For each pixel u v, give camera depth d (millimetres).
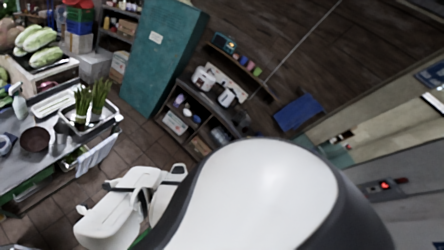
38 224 1341
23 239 1261
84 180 1577
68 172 1408
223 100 1078
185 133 1808
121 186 265
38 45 896
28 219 1362
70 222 1360
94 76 2309
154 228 60
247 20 529
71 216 1387
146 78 1654
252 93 861
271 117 747
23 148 805
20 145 871
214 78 1051
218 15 733
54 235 1292
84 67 2235
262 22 427
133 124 1979
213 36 927
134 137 1867
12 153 843
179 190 69
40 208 1422
